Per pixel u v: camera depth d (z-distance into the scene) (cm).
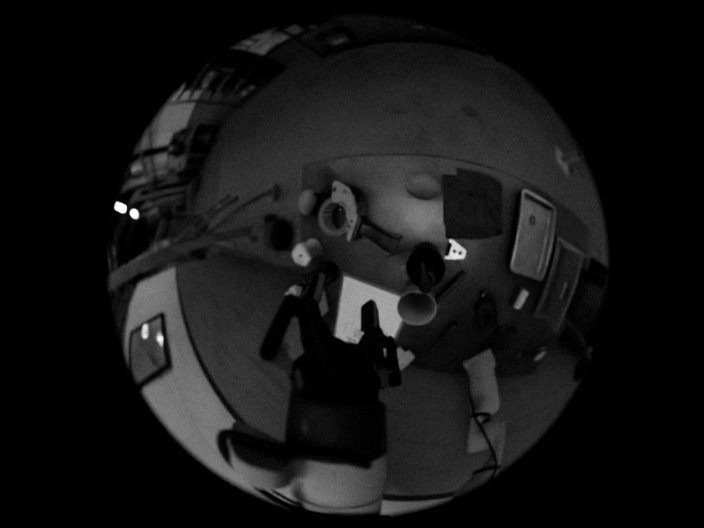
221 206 151.5
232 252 98.7
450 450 15.1
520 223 21.0
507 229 25.2
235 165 155.4
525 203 20.1
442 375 48.1
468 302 34.5
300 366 8.6
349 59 51.7
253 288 107.8
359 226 36.4
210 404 19.7
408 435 25.7
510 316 28.9
